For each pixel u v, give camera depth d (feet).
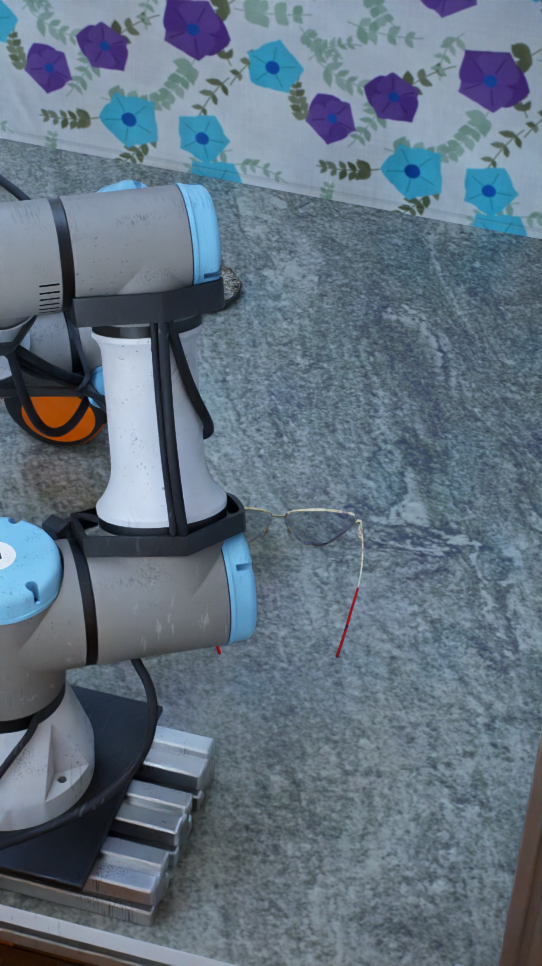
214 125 7.165
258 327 6.628
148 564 4.565
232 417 6.270
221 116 7.134
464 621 5.631
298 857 4.982
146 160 7.334
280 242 7.006
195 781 5.007
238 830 5.038
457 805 5.128
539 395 6.415
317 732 5.296
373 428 6.257
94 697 5.149
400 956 4.772
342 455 6.152
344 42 6.825
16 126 7.397
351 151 7.078
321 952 4.771
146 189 4.444
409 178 7.081
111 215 4.366
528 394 6.417
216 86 7.065
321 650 5.523
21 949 8.066
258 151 7.181
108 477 6.032
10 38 7.173
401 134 6.982
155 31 6.997
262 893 4.895
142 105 7.195
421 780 5.186
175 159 7.297
